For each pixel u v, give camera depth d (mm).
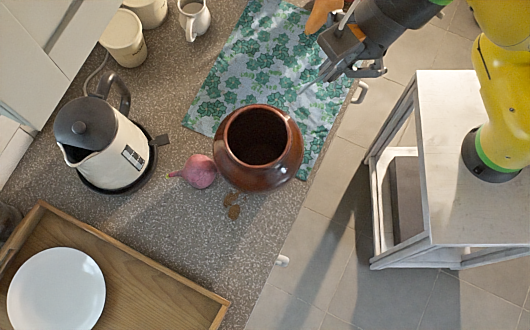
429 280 1971
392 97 2185
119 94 1208
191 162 1089
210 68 1225
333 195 2066
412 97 1427
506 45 548
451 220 1241
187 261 1098
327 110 1193
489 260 1614
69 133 945
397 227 1810
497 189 1262
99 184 1084
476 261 1714
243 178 971
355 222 2035
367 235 2020
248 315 1066
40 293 1066
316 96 1203
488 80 1122
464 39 2260
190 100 1202
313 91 1206
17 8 496
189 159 1098
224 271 1092
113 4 639
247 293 1079
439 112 1320
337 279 1973
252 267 1094
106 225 1121
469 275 1975
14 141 1110
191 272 1091
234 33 1250
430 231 1235
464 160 1276
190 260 1099
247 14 1265
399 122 1620
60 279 1074
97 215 1127
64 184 1147
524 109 1058
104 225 1121
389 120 1667
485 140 1170
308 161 1158
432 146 1294
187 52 1238
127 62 1194
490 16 544
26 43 517
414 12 667
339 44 695
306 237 2019
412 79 1388
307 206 2054
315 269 1984
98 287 1062
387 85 2200
